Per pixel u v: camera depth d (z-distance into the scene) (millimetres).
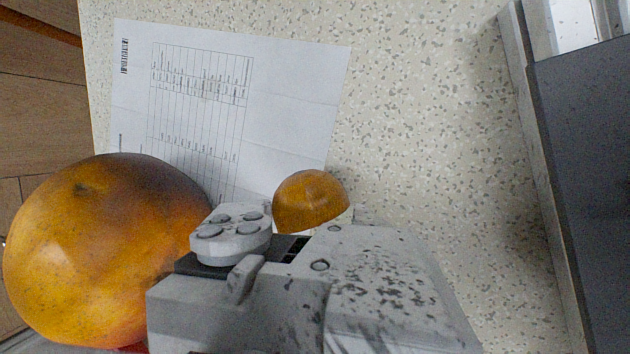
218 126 208
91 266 118
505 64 139
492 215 151
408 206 167
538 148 129
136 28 222
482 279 158
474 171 151
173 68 215
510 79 139
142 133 237
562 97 97
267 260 59
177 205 153
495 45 140
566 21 98
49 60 955
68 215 123
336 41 168
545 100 99
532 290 150
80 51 1049
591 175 98
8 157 864
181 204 155
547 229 139
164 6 210
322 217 133
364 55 163
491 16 138
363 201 176
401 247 56
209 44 200
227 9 191
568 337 147
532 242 146
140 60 226
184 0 202
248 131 199
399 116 161
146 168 159
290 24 176
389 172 168
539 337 152
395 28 155
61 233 119
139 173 152
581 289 104
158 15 213
